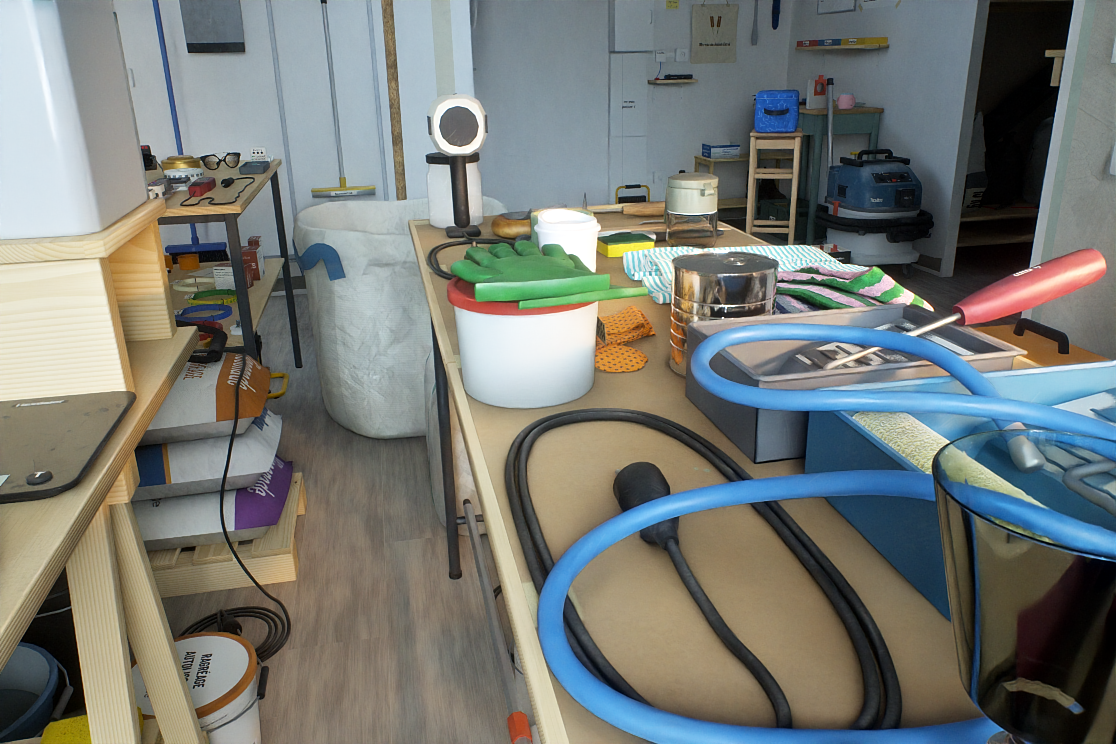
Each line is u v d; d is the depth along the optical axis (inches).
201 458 73.58
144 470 72.52
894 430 22.40
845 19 201.64
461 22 162.98
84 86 32.93
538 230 41.26
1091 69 81.49
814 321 31.90
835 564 21.18
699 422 29.53
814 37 216.19
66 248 32.06
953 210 171.06
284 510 82.27
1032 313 91.68
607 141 227.79
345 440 105.67
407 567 78.89
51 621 58.38
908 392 22.72
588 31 217.74
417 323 99.11
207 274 116.07
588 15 216.49
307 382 125.15
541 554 21.44
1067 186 85.53
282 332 148.69
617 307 43.28
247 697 55.01
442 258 54.82
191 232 162.29
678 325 33.24
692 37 221.71
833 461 23.56
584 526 23.13
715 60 224.77
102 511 33.05
